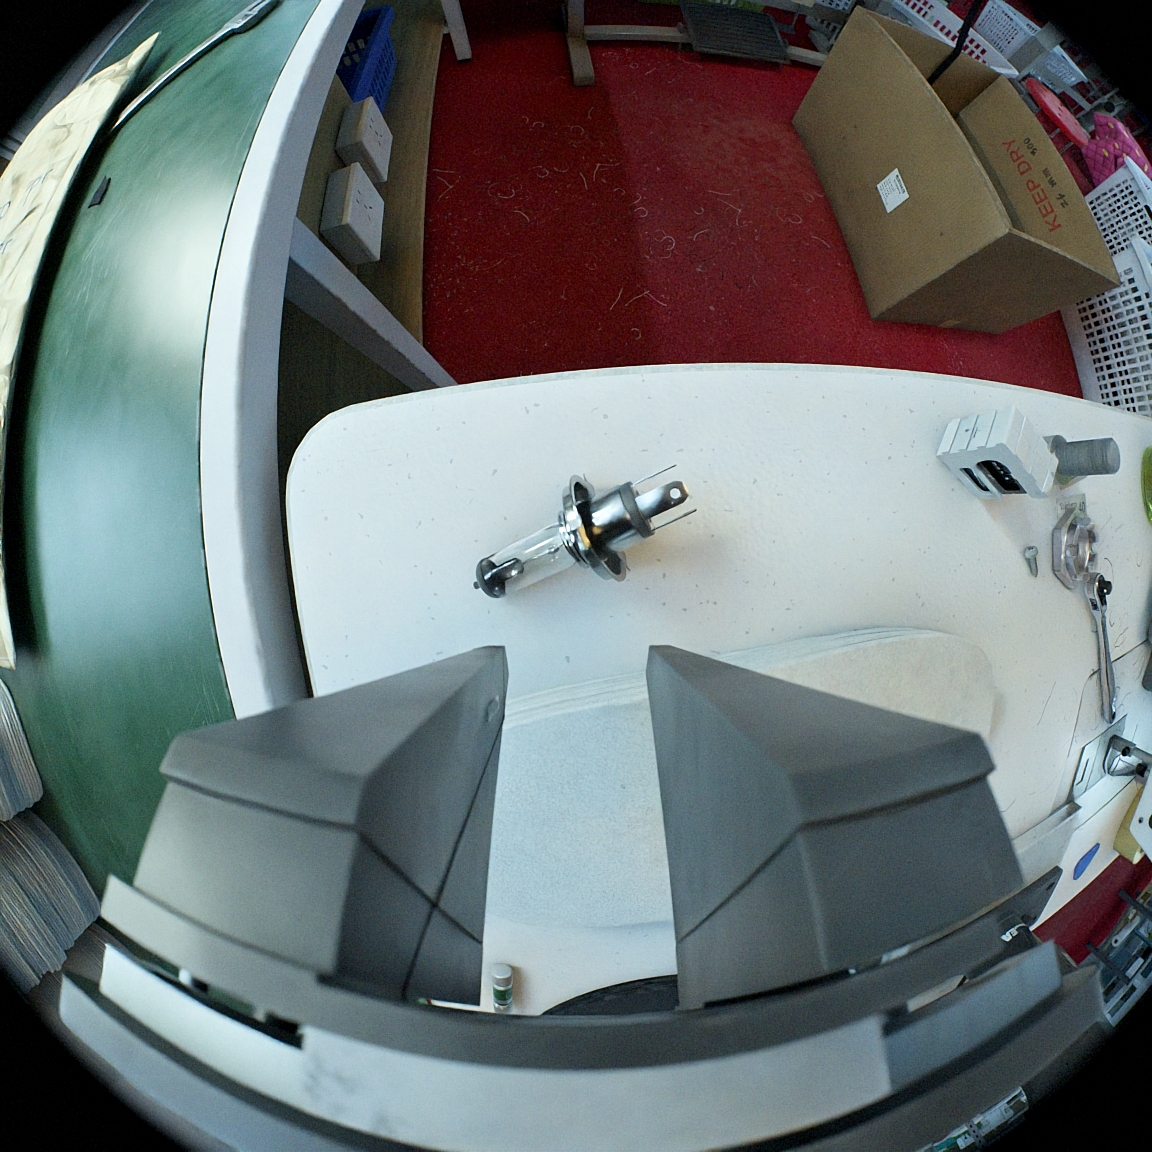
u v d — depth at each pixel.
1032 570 0.205
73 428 0.190
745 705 0.063
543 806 0.179
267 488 0.220
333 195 0.339
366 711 0.058
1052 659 0.213
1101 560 0.209
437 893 0.052
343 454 0.203
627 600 0.209
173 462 0.193
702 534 0.207
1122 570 0.209
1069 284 0.515
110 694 0.204
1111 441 0.137
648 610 0.209
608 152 0.894
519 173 0.899
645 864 0.182
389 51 0.610
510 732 0.177
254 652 0.200
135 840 0.214
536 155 0.894
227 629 0.199
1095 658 0.214
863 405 0.202
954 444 0.189
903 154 0.569
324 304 0.354
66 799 0.214
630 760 0.178
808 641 0.203
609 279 0.924
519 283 0.924
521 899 0.183
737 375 0.201
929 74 0.507
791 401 0.202
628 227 0.913
